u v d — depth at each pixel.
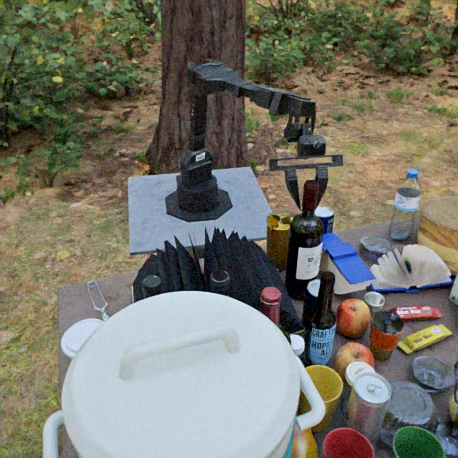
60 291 1.112
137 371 0.511
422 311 1.027
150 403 0.478
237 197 1.486
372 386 0.711
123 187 3.241
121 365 0.491
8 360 2.006
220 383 0.498
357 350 0.883
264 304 0.668
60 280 2.434
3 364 1.987
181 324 0.568
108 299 1.089
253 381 0.500
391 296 1.096
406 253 1.091
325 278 0.807
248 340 0.547
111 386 0.495
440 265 1.073
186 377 0.504
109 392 0.489
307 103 0.943
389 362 0.938
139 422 0.460
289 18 6.724
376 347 0.920
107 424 0.460
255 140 3.892
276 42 6.189
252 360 0.523
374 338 0.913
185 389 0.491
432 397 0.871
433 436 0.701
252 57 5.006
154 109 4.447
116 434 0.451
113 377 0.504
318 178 0.958
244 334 0.555
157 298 0.610
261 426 0.460
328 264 1.098
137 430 0.453
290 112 0.950
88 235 2.766
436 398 0.869
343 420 0.832
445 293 1.105
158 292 0.690
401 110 4.458
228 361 0.522
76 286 1.126
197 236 1.310
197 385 0.496
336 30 6.004
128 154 3.673
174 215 1.388
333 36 6.643
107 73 4.514
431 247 1.164
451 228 1.102
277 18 6.523
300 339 0.850
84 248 2.664
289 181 0.950
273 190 3.203
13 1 2.338
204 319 0.575
